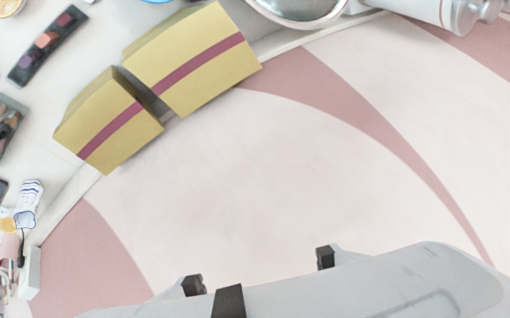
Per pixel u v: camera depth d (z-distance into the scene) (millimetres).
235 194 257
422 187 139
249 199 246
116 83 239
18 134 346
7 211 459
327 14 181
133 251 315
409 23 145
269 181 239
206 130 319
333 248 121
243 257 230
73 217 455
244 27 296
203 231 265
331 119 215
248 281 219
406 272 60
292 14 218
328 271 85
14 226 484
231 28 196
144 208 331
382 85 179
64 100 337
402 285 56
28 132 355
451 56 99
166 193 317
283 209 221
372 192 172
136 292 290
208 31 197
